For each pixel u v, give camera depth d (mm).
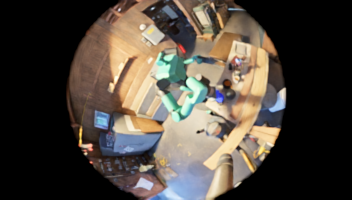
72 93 505
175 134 1858
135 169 1354
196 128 1618
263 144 163
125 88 1522
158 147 2000
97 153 925
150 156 2036
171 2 3260
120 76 1326
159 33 1309
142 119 1986
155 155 1932
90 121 996
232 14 1726
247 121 487
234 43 776
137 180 1051
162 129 2044
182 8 1240
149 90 1571
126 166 1267
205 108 1495
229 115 632
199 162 1229
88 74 748
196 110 1768
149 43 1364
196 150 1406
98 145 1190
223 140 1167
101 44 709
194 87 398
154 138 1907
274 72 660
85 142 806
